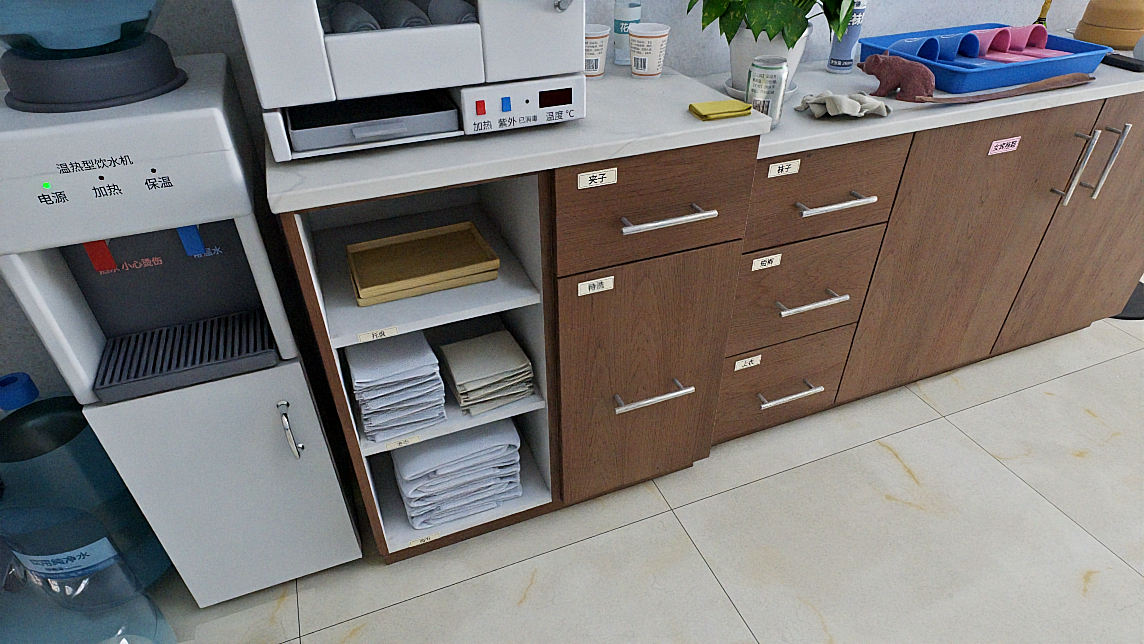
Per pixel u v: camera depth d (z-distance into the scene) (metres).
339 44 0.828
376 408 1.117
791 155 1.163
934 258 1.473
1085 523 1.441
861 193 1.278
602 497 1.517
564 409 1.243
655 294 1.169
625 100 1.122
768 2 1.138
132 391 0.970
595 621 1.272
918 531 1.430
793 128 1.173
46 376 1.298
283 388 1.072
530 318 1.218
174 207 0.864
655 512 1.481
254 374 1.039
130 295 1.033
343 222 1.327
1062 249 1.643
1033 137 1.374
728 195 1.108
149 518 1.113
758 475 1.565
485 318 1.479
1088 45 1.445
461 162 0.904
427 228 1.315
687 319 1.233
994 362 1.897
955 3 1.616
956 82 1.308
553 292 1.108
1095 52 1.381
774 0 1.130
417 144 0.963
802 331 1.441
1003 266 1.589
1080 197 1.551
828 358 1.531
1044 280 1.691
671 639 1.241
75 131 0.780
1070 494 1.506
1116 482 1.533
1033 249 1.597
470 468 1.292
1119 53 1.496
